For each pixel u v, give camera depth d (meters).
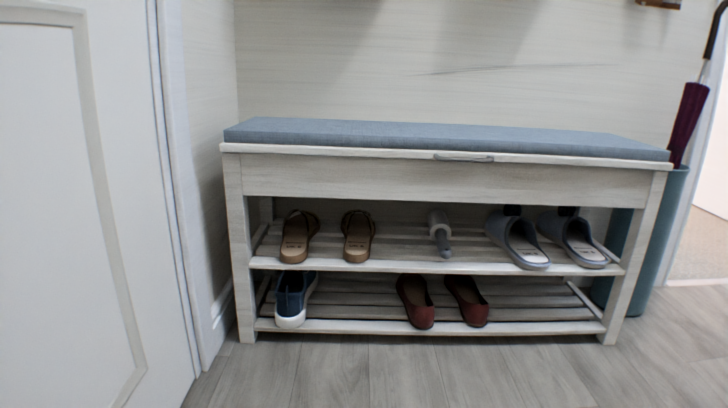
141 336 0.527
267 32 0.887
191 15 0.647
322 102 0.945
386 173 0.715
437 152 0.691
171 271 0.624
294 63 0.912
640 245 0.776
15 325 0.299
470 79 0.933
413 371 0.781
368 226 0.951
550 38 0.902
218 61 0.795
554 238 0.932
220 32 0.794
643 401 0.692
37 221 0.332
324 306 0.913
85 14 0.372
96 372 0.419
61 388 0.355
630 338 0.887
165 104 0.569
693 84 0.830
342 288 0.994
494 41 0.904
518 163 0.713
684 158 1.010
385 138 0.688
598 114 0.966
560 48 0.910
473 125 0.891
